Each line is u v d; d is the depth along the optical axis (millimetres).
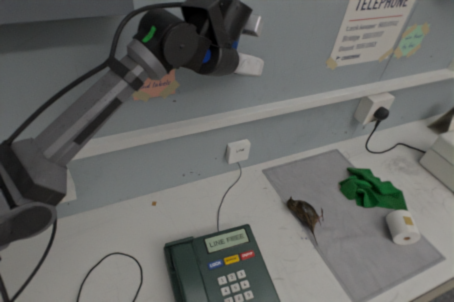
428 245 778
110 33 508
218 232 687
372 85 881
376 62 838
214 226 770
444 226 826
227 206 817
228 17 401
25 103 529
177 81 624
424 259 748
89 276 658
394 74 909
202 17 392
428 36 853
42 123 566
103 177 717
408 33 808
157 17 367
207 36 400
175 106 664
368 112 910
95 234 729
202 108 698
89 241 715
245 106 749
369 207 844
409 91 1007
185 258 609
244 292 620
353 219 817
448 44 917
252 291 623
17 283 636
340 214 826
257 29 467
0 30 443
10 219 338
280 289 670
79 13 382
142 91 604
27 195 333
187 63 397
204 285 582
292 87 771
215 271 636
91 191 732
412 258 748
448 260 753
